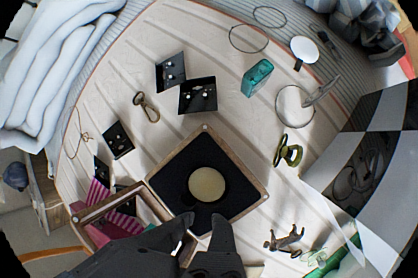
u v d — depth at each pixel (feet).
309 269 0.506
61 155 0.822
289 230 0.550
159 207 0.571
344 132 0.467
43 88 0.483
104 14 0.597
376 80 0.458
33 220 0.893
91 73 0.741
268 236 0.567
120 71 0.693
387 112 0.227
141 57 0.670
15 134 0.314
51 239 1.087
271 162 0.571
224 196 0.565
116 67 0.698
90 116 0.734
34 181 0.743
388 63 0.257
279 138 0.566
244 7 0.589
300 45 0.504
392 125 0.184
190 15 0.623
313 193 0.453
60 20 0.297
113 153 0.679
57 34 0.365
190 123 0.624
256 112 0.580
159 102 0.648
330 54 0.521
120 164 0.689
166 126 0.642
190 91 0.602
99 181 0.680
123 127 0.683
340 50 0.503
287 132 0.559
